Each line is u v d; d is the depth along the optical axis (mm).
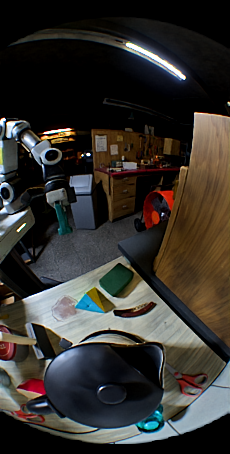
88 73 946
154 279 367
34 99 1211
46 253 1537
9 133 212
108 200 1921
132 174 1746
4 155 271
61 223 252
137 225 1860
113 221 2131
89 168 5487
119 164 1956
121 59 568
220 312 175
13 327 200
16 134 210
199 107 1855
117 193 1798
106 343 85
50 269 1334
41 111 2345
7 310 237
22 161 3984
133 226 2014
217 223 161
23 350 141
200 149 137
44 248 1610
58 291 328
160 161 2440
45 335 197
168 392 83
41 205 2770
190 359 150
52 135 4083
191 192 187
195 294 243
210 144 118
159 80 1115
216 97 946
